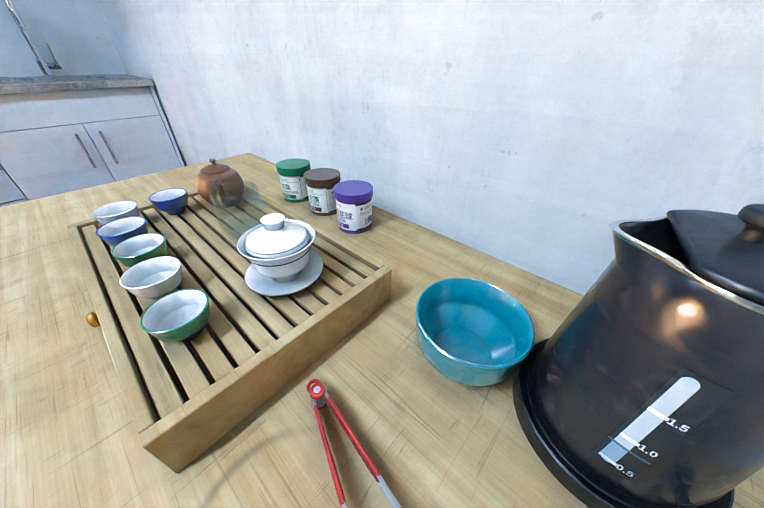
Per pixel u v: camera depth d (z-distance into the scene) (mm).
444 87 461
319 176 611
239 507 229
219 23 831
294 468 252
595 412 213
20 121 1239
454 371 279
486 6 375
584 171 380
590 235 409
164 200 534
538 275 491
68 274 467
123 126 1494
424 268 492
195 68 1078
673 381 168
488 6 374
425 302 350
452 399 305
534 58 364
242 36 781
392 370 332
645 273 179
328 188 611
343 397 305
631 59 306
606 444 209
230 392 256
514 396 301
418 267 494
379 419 287
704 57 272
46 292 431
